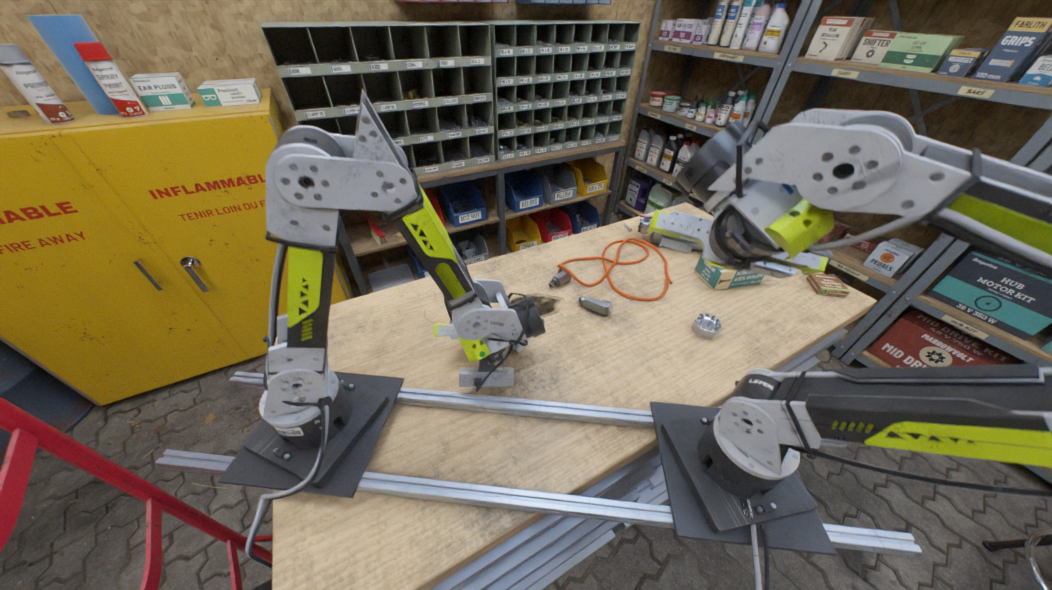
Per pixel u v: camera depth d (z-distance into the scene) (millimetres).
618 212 3059
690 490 459
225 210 1325
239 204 1335
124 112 1117
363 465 477
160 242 1286
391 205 319
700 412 546
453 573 435
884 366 1671
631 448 528
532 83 1775
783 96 2076
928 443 272
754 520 420
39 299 1216
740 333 714
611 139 2226
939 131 1589
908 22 1573
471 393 596
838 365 1809
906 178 221
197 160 1203
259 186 1332
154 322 1431
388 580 404
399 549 427
